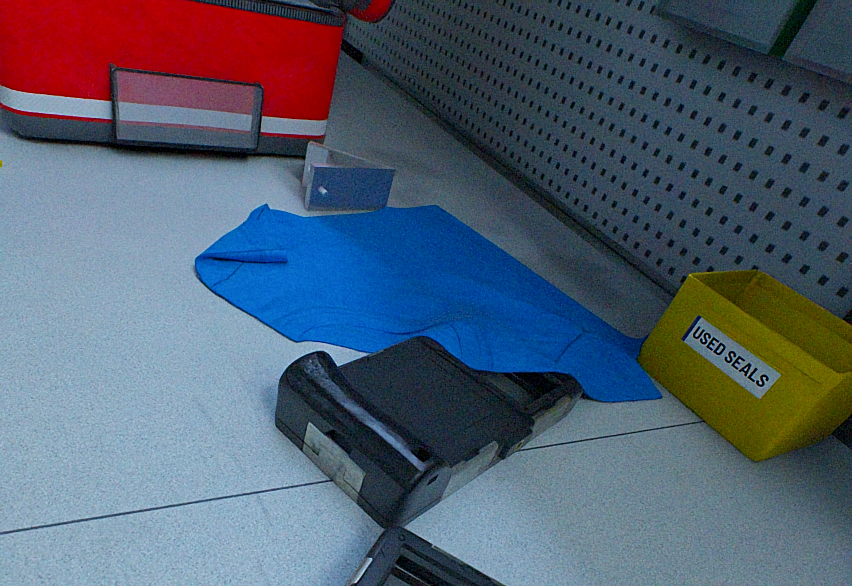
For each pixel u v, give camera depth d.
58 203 0.496
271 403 0.371
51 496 0.286
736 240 0.594
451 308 0.483
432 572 0.278
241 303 0.440
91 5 0.507
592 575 0.325
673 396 0.486
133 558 0.272
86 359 0.363
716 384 0.453
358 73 1.095
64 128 0.561
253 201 0.584
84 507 0.286
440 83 1.005
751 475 0.428
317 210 0.599
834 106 0.508
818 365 0.392
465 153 0.866
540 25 0.792
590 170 0.745
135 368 0.367
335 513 0.317
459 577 0.272
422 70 1.048
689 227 0.637
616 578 0.327
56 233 0.461
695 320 0.459
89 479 0.299
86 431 0.321
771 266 0.568
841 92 0.502
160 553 0.277
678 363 0.477
